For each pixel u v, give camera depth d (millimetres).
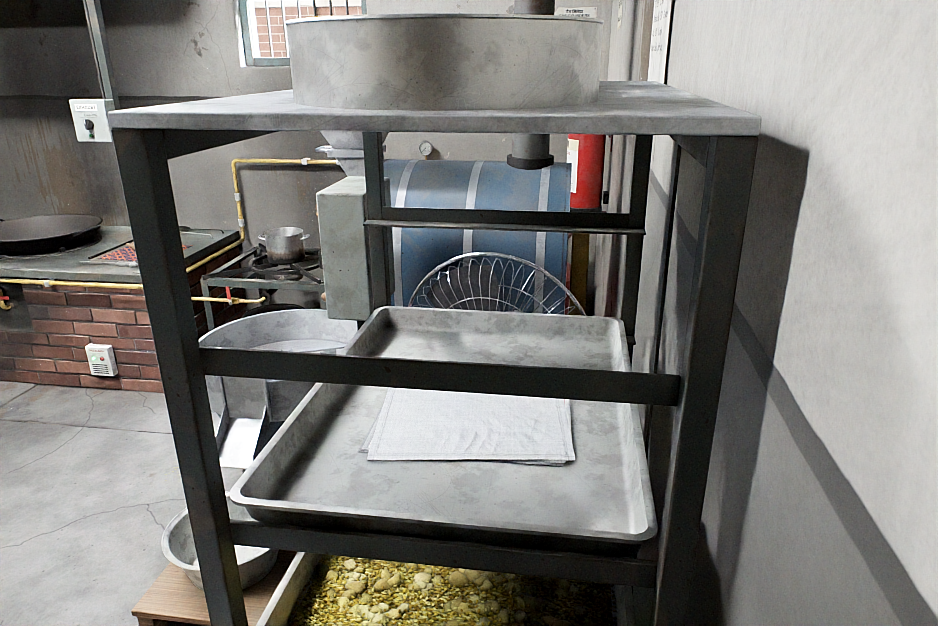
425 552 592
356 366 532
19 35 3569
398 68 446
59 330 3200
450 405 852
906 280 282
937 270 259
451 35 436
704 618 620
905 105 291
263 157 3621
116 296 3084
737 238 430
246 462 1972
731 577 534
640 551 1105
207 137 545
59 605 1996
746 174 415
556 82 475
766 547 450
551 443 767
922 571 259
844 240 348
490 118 425
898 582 276
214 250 3558
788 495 413
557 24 460
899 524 278
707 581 615
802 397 397
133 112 459
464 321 1086
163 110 465
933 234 263
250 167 3653
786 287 437
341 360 532
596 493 687
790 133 444
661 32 1126
